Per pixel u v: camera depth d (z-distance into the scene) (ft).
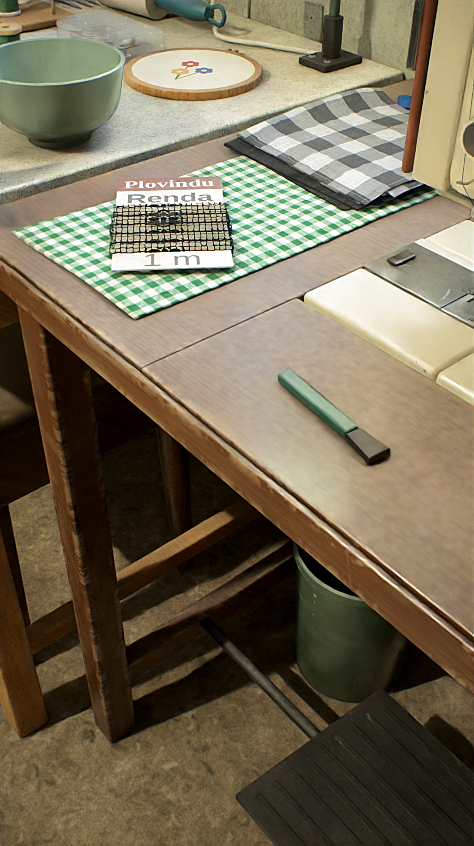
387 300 1.862
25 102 2.321
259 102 2.828
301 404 1.601
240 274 1.959
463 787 3.161
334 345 1.751
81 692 3.922
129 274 1.945
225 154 2.495
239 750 3.713
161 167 2.418
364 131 2.514
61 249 2.030
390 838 2.966
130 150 2.509
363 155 2.381
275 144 2.444
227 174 2.368
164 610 4.284
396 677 3.900
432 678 4.001
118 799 3.540
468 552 1.324
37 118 2.357
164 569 3.849
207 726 3.798
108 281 1.919
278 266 1.996
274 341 1.759
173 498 4.096
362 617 3.429
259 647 4.122
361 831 2.975
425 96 1.582
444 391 1.637
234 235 2.099
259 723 3.813
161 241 2.023
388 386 1.647
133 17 3.585
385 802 3.075
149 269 1.931
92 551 2.938
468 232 2.111
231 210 2.203
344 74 3.056
